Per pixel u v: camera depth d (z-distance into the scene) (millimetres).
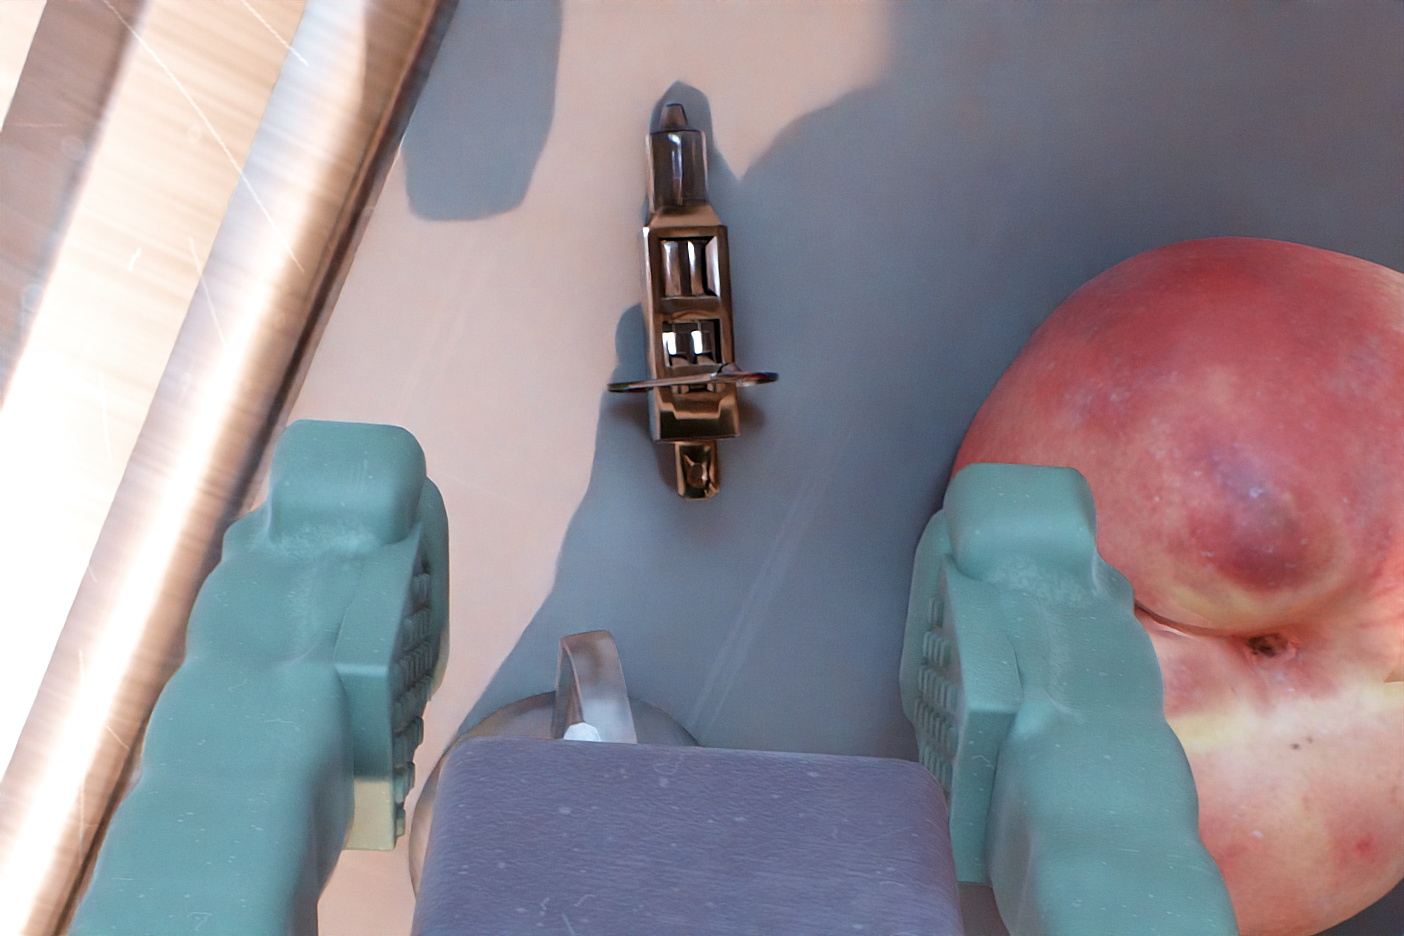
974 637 218
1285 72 326
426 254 306
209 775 194
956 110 316
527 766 133
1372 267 287
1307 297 276
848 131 314
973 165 320
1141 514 272
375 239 304
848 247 320
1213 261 283
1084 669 217
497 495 321
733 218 314
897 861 128
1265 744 284
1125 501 273
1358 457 268
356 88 292
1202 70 323
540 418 319
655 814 130
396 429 230
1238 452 266
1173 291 279
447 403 315
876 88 312
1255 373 269
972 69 315
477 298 310
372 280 306
